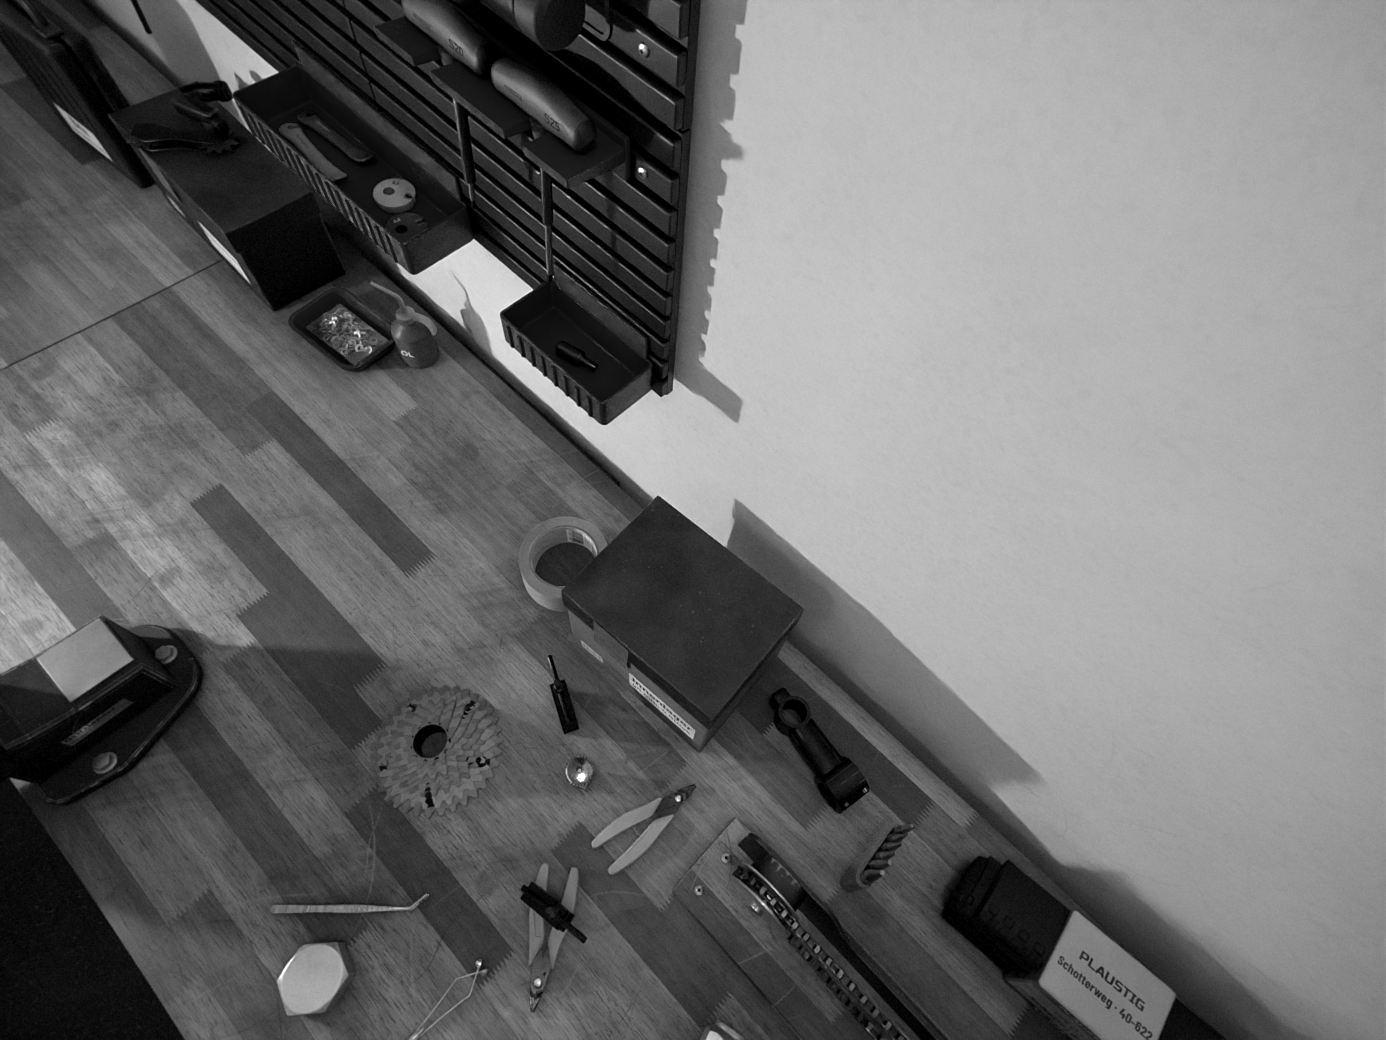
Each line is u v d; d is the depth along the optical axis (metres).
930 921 0.867
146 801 0.875
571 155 0.577
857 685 1.000
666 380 0.800
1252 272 0.378
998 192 0.440
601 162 0.578
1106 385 0.469
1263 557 0.470
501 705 0.942
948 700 0.854
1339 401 0.388
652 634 0.817
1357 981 0.671
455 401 1.137
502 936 0.835
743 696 0.937
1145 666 0.601
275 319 1.182
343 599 0.990
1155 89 0.360
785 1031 0.813
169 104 1.154
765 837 0.894
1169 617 0.552
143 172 1.261
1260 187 0.356
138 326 1.159
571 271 0.781
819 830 0.901
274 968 0.813
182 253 1.227
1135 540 0.528
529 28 0.503
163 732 0.902
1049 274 0.449
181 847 0.857
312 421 1.106
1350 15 0.306
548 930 0.839
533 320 0.838
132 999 1.496
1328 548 0.440
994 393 0.533
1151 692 0.615
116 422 1.085
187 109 1.098
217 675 0.939
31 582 0.978
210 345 1.153
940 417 0.584
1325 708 0.512
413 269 0.851
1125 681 0.628
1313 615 0.473
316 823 0.873
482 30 0.628
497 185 0.783
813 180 0.528
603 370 0.814
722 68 0.525
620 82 0.557
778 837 0.895
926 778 0.935
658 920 0.850
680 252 0.656
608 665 0.934
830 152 0.504
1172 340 0.424
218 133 1.101
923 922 0.866
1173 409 0.449
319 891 0.844
